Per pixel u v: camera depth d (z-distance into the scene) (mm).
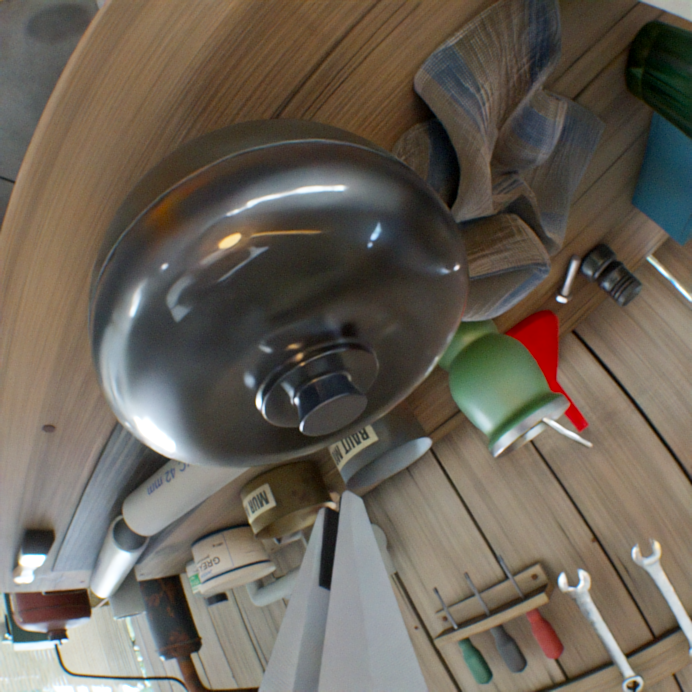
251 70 111
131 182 123
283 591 689
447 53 128
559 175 212
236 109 121
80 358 171
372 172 73
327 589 101
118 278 66
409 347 109
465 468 600
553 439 519
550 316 395
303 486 388
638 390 451
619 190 279
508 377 280
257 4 93
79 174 110
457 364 312
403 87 140
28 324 141
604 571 423
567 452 502
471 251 211
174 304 65
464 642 484
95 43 80
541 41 135
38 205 108
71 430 206
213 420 91
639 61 152
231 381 83
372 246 73
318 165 68
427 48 128
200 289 64
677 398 412
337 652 70
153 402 78
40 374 164
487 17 117
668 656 305
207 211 63
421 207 79
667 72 138
